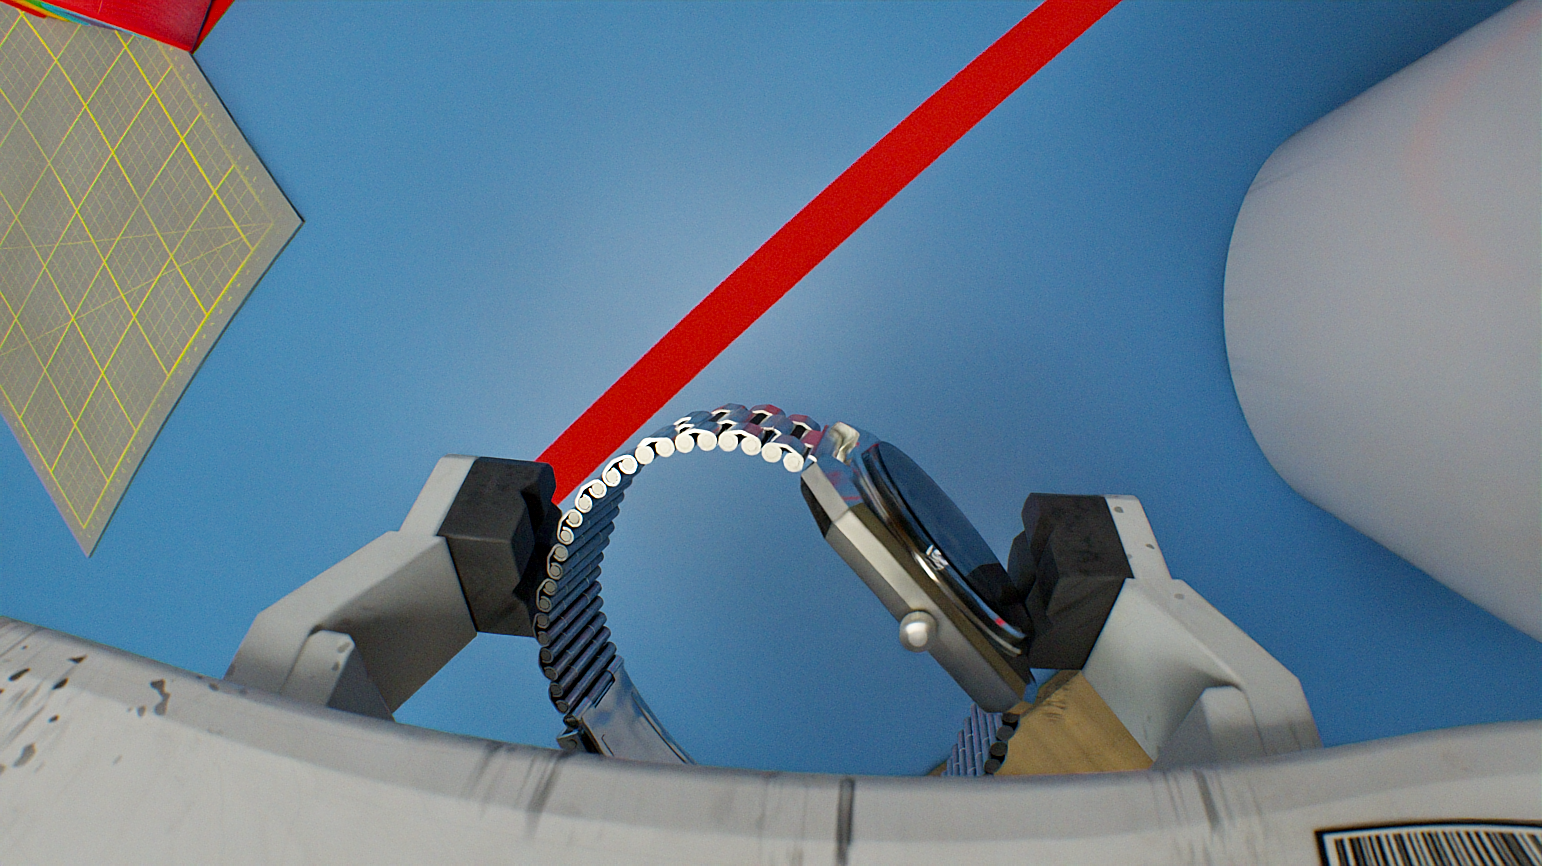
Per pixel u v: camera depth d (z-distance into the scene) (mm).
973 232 347
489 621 97
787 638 374
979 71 338
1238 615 356
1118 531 93
